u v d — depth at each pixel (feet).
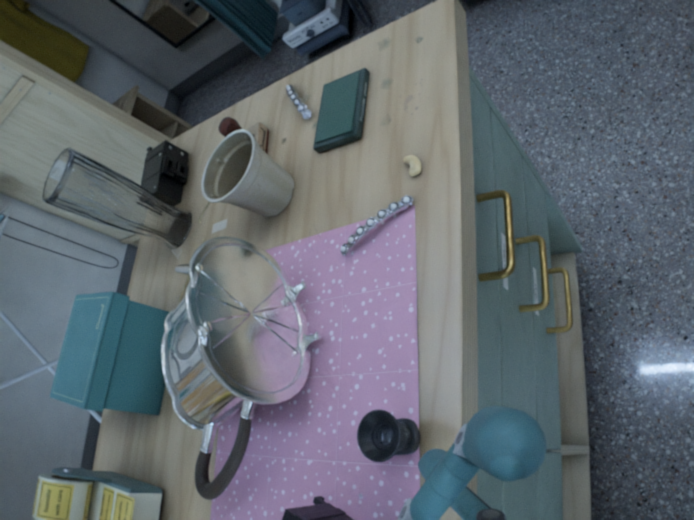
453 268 1.346
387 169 1.628
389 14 6.748
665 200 3.697
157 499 1.770
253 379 1.348
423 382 1.289
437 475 0.614
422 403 1.270
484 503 0.756
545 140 4.566
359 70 1.840
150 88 9.835
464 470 0.586
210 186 1.858
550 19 4.965
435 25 1.713
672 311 3.425
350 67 1.947
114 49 9.042
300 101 2.013
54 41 7.981
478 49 5.476
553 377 2.386
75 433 7.576
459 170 1.445
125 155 5.844
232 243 1.604
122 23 8.376
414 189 1.526
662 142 3.844
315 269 1.687
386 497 1.242
